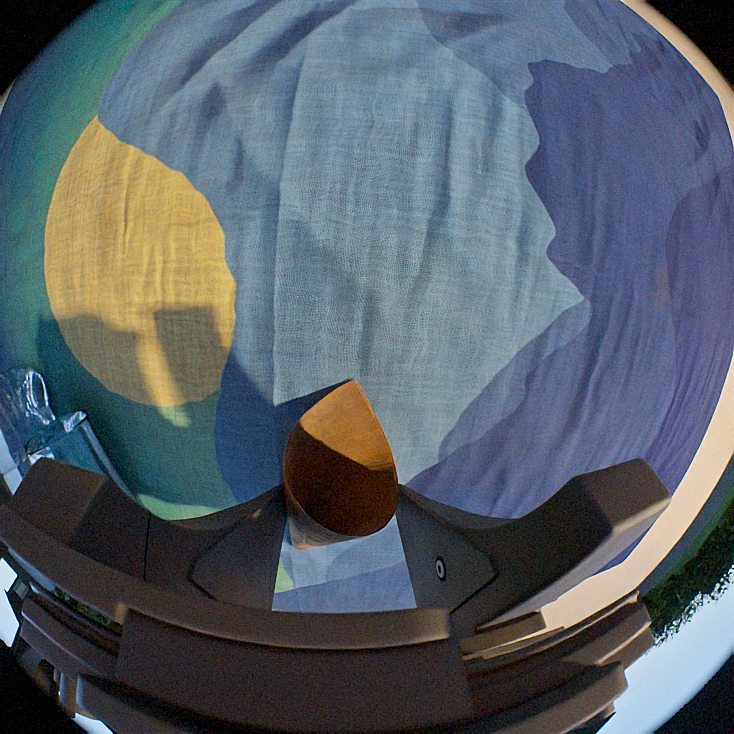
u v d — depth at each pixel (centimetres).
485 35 6.4
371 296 11.0
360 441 13.0
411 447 13.4
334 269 10.5
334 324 11.3
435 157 9.1
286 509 12.4
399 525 12.1
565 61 6.4
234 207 9.5
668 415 13.9
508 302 11.1
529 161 9.0
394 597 18.9
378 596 18.7
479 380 12.3
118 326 10.8
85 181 7.9
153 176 8.5
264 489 14.1
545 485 14.9
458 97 8.0
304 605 19.3
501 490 14.8
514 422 13.2
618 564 22.2
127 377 11.8
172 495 14.6
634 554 22.3
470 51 6.9
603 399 13.0
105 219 8.9
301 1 5.4
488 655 27.7
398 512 12.3
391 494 12.3
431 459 13.7
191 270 10.2
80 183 7.8
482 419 13.0
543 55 6.5
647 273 10.4
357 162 9.1
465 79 7.6
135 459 13.6
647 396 13.2
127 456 13.6
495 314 11.3
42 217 7.9
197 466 13.7
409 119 8.5
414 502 10.0
